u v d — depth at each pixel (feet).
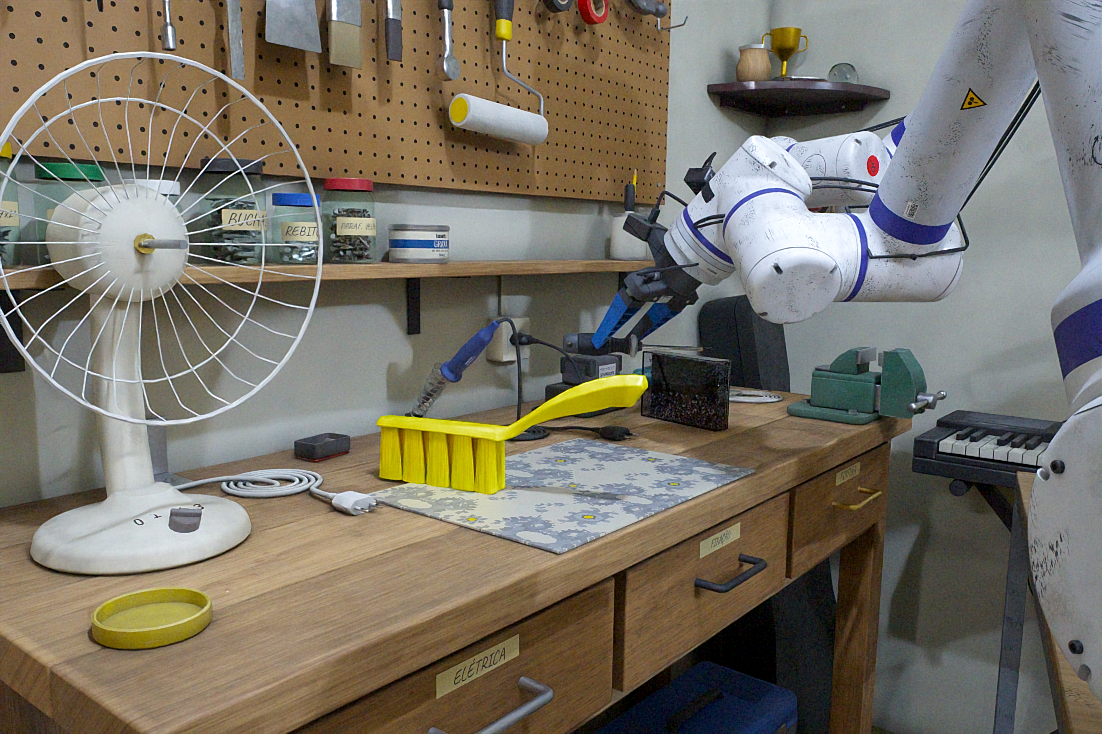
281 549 2.691
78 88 3.065
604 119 5.431
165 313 3.462
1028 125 6.100
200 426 3.624
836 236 3.177
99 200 2.495
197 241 3.535
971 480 5.364
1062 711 2.243
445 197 4.561
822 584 6.907
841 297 3.282
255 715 1.854
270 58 3.626
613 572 2.871
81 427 3.256
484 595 2.387
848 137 4.169
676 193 6.299
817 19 6.920
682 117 6.261
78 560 2.451
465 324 4.767
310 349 4.006
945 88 2.772
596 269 4.945
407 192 4.359
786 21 7.074
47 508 3.060
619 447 4.053
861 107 6.747
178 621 2.153
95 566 2.445
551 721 2.748
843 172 4.132
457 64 4.199
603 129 5.433
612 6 5.381
